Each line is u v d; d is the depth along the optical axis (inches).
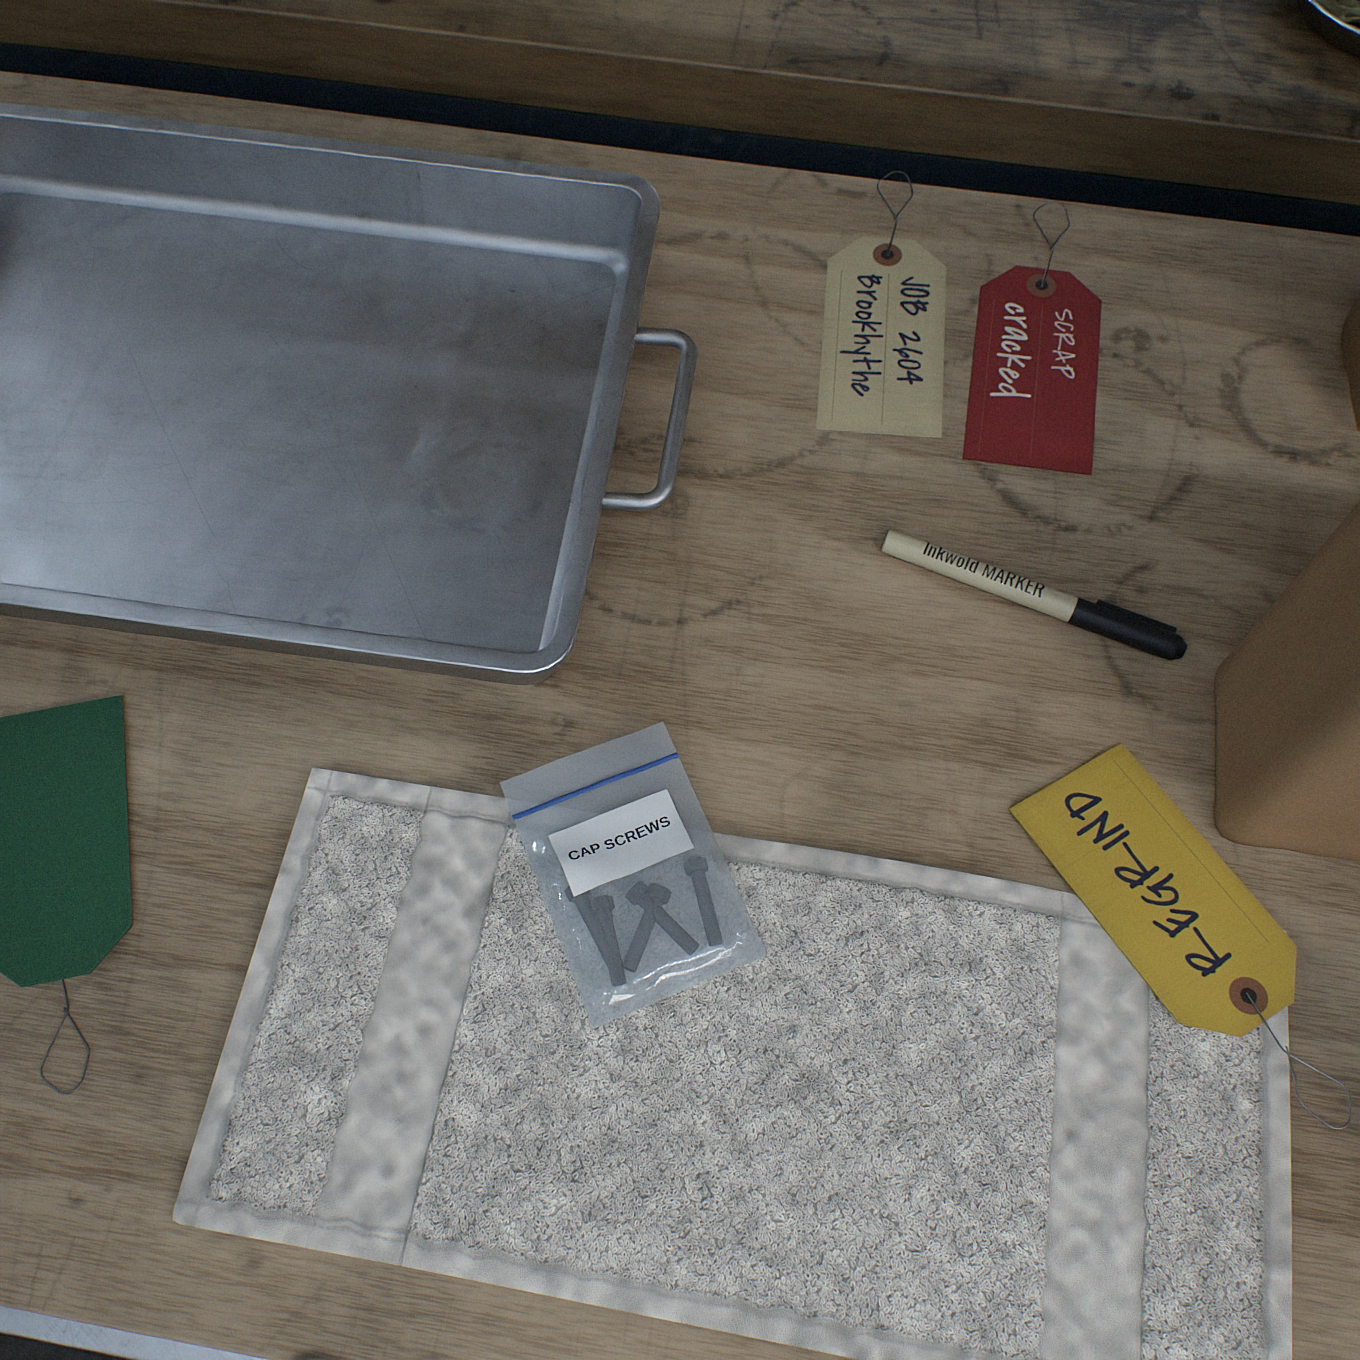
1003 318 26.80
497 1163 20.11
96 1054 20.97
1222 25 29.86
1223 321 26.77
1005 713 23.30
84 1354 50.94
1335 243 27.58
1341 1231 19.87
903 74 29.27
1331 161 29.00
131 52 31.81
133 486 25.08
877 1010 21.02
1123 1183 19.98
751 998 21.09
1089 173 30.41
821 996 21.10
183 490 25.04
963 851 22.26
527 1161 20.12
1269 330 26.67
